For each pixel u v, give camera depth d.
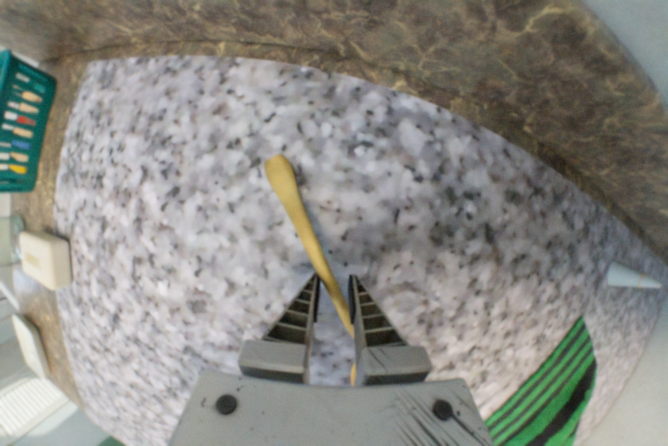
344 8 0.085
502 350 0.152
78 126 0.136
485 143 0.135
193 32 0.117
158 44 0.130
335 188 0.140
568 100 0.077
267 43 0.131
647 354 0.151
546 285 0.145
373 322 0.094
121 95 0.134
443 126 0.135
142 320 0.154
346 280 0.146
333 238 0.144
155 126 0.137
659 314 0.153
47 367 0.168
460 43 0.083
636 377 0.155
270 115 0.136
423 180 0.139
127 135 0.138
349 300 0.118
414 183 0.139
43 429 0.470
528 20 0.051
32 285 0.158
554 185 0.137
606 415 0.176
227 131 0.137
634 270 0.114
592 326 0.151
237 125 0.137
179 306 0.151
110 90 0.133
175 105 0.135
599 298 0.147
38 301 0.160
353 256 0.145
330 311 0.149
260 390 0.052
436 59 0.103
